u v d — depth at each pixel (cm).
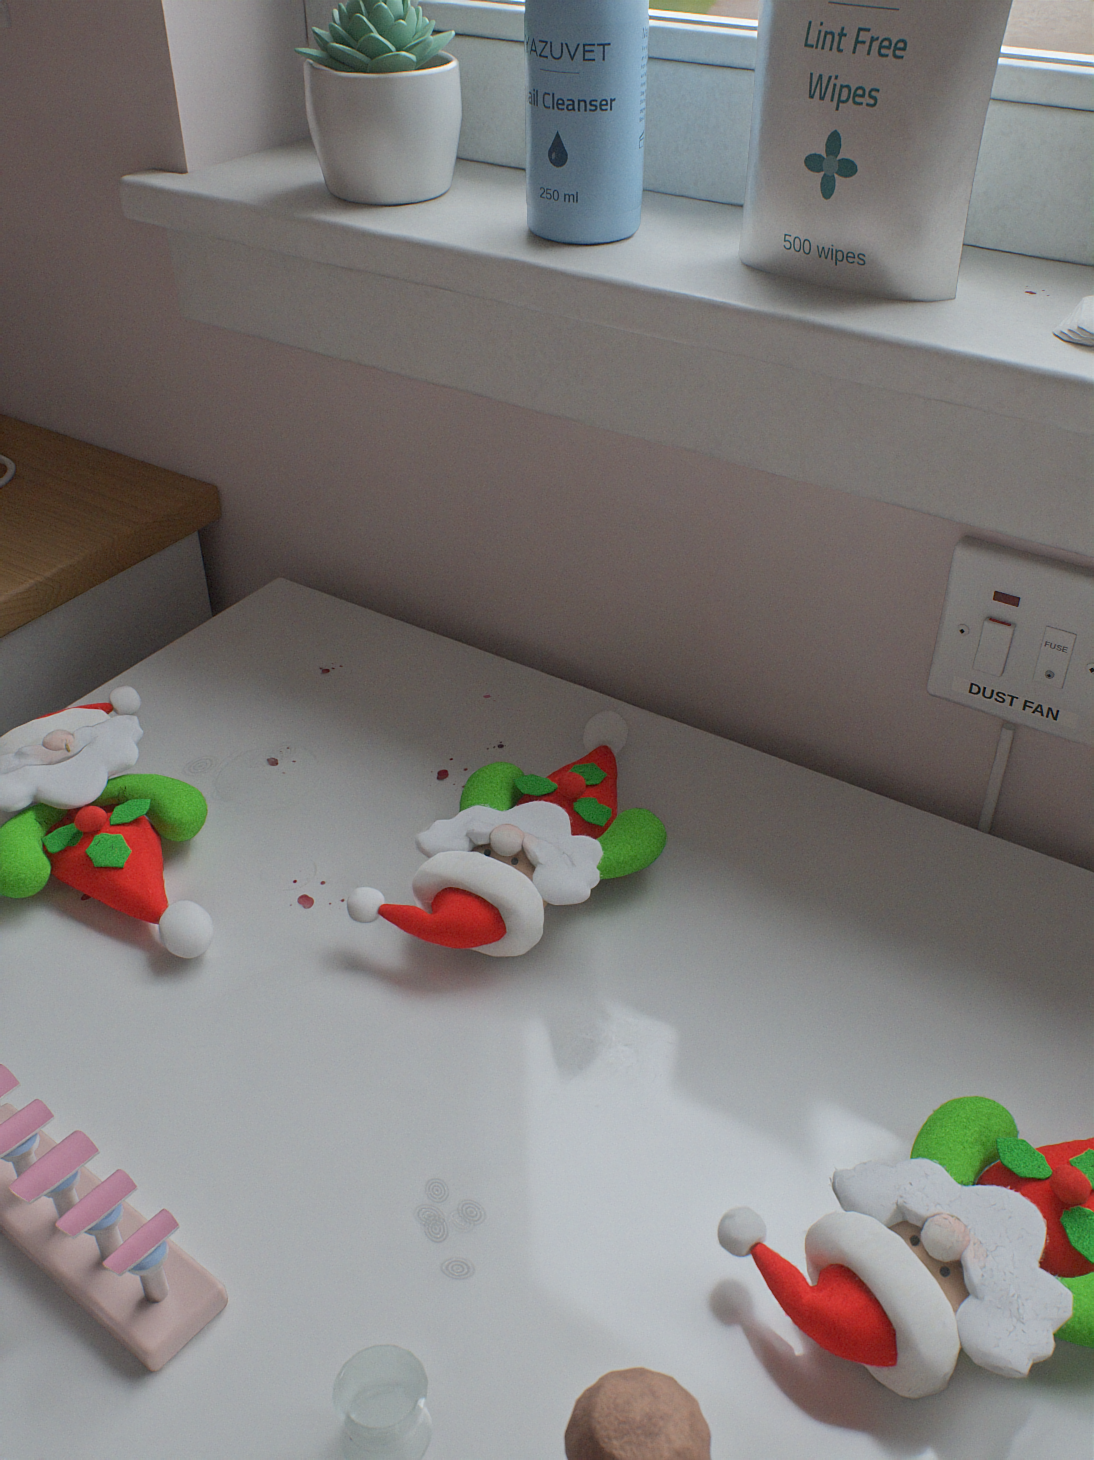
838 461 63.3
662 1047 57.0
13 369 96.9
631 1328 46.9
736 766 72.5
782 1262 45.9
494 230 69.2
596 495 73.7
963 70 55.1
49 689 84.8
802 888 64.8
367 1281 48.3
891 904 64.0
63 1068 56.0
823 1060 56.4
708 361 64.4
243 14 77.9
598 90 62.8
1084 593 60.2
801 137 58.9
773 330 59.8
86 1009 58.6
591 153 64.4
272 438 85.6
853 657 69.8
